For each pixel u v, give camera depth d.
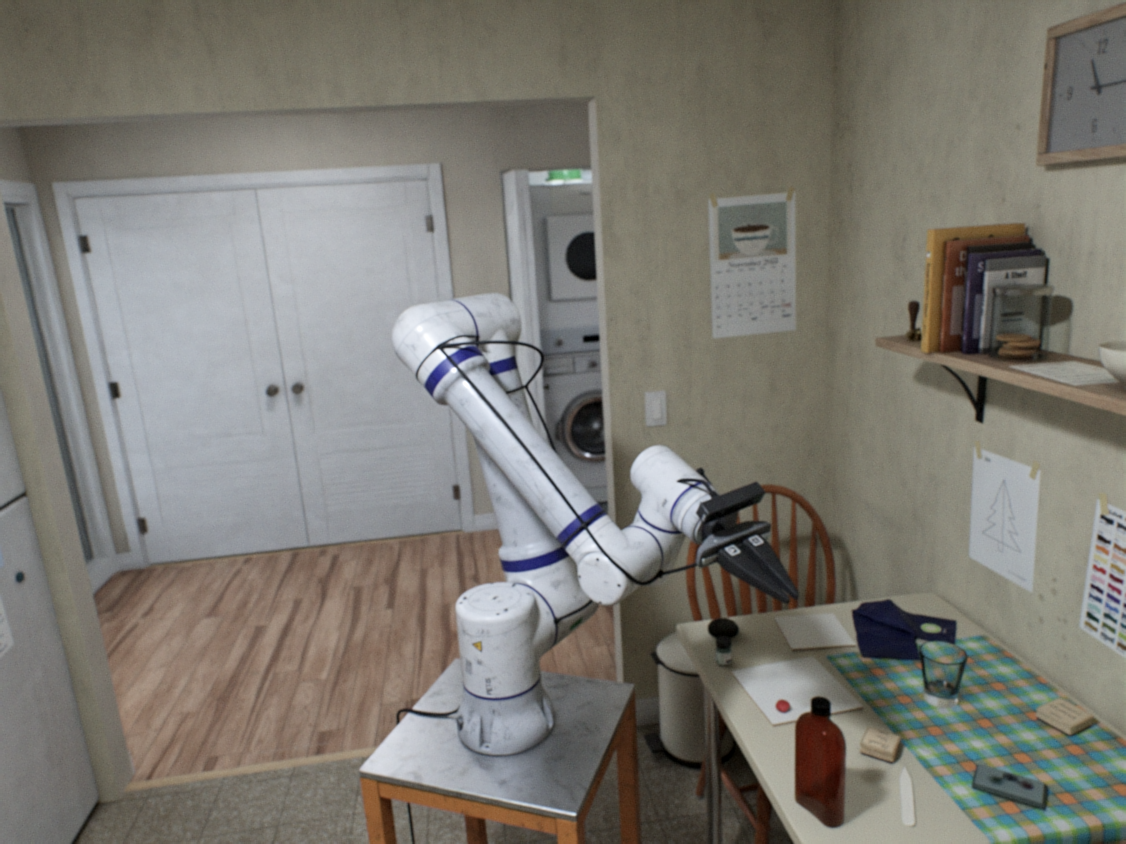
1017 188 1.671
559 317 4.681
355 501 4.569
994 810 1.340
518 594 1.570
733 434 2.621
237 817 2.497
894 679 1.719
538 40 2.250
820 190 2.469
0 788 2.060
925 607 2.013
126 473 4.337
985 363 1.535
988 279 1.584
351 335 4.342
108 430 4.258
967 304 1.608
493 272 4.368
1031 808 1.339
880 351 2.268
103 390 4.206
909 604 2.033
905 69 2.024
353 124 4.089
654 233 2.426
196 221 4.097
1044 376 1.399
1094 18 1.398
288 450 4.440
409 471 4.573
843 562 2.620
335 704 3.059
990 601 1.886
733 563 1.291
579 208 4.549
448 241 4.294
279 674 3.293
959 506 1.970
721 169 2.410
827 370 2.604
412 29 2.196
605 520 1.397
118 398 4.244
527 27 2.237
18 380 2.264
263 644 3.544
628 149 2.356
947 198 1.904
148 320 4.174
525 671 1.536
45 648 2.327
